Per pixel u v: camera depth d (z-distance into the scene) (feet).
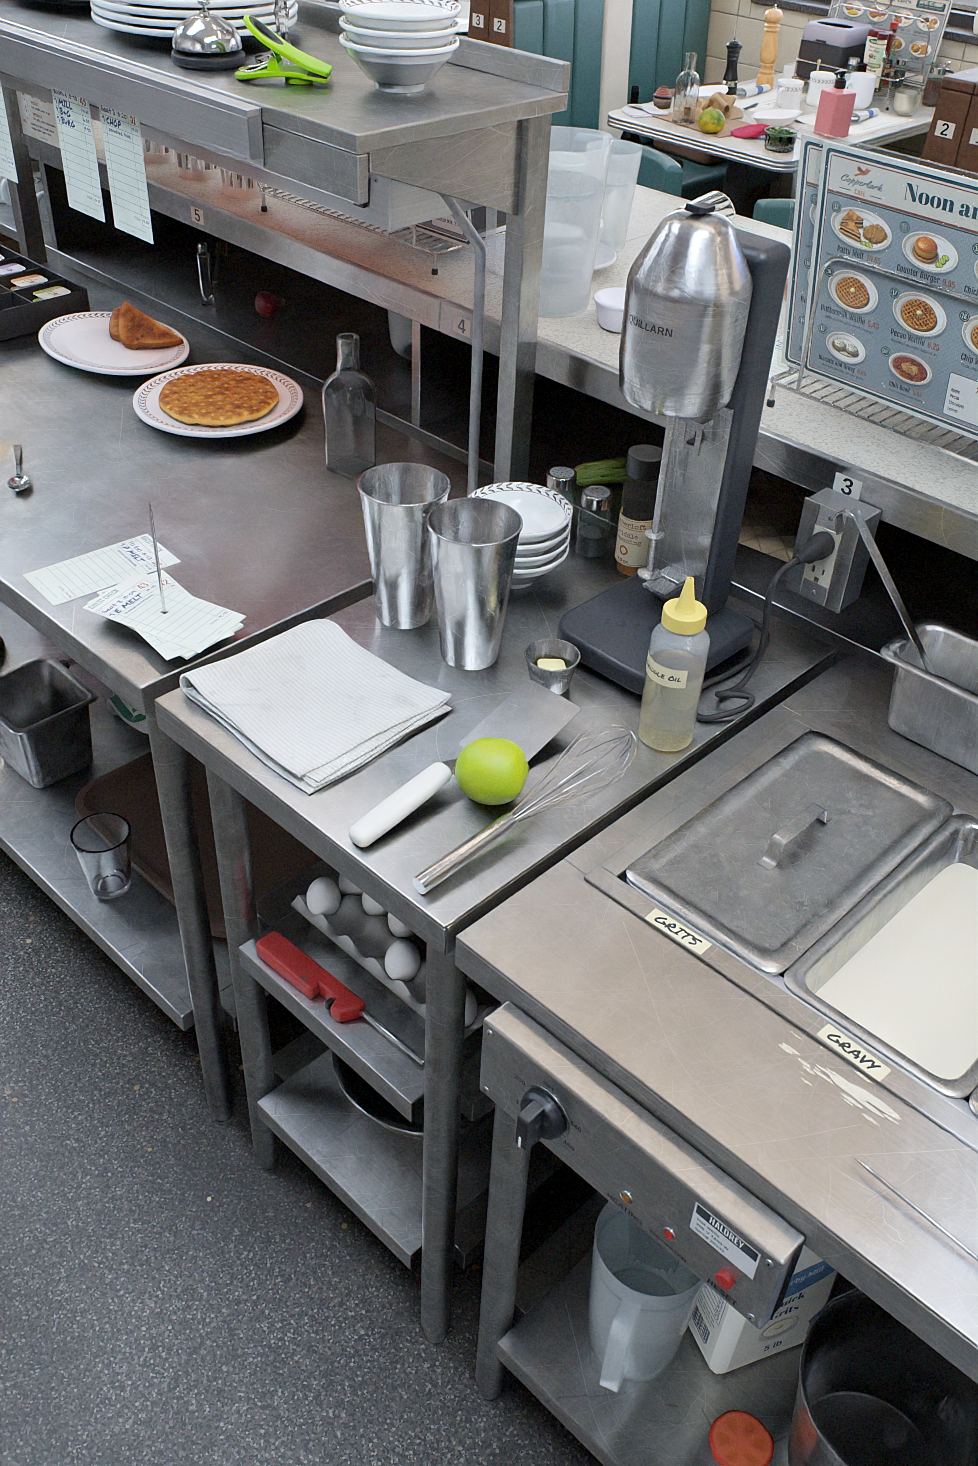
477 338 5.291
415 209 4.733
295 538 5.474
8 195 8.842
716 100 13.173
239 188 6.880
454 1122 4.654
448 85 4.765
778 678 4.812
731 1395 4.923
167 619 4.834
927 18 14.015
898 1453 4.773
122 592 4.967
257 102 4.457
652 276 3.886
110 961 7.329
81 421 6.269
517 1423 5.438
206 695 4.490
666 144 15.714
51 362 6.804
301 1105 5.863
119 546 5.359
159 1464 5.256
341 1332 5.712
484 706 4.603
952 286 4.319
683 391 4.032
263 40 4.567
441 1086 4.492
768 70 14.389
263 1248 6.007
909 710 4.463
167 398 6.309
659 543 4.827
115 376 6.697
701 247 3.821
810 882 3.944
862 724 4.610
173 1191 6.218
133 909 6.590
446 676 4.737
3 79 6.143
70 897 6.638
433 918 3.789
